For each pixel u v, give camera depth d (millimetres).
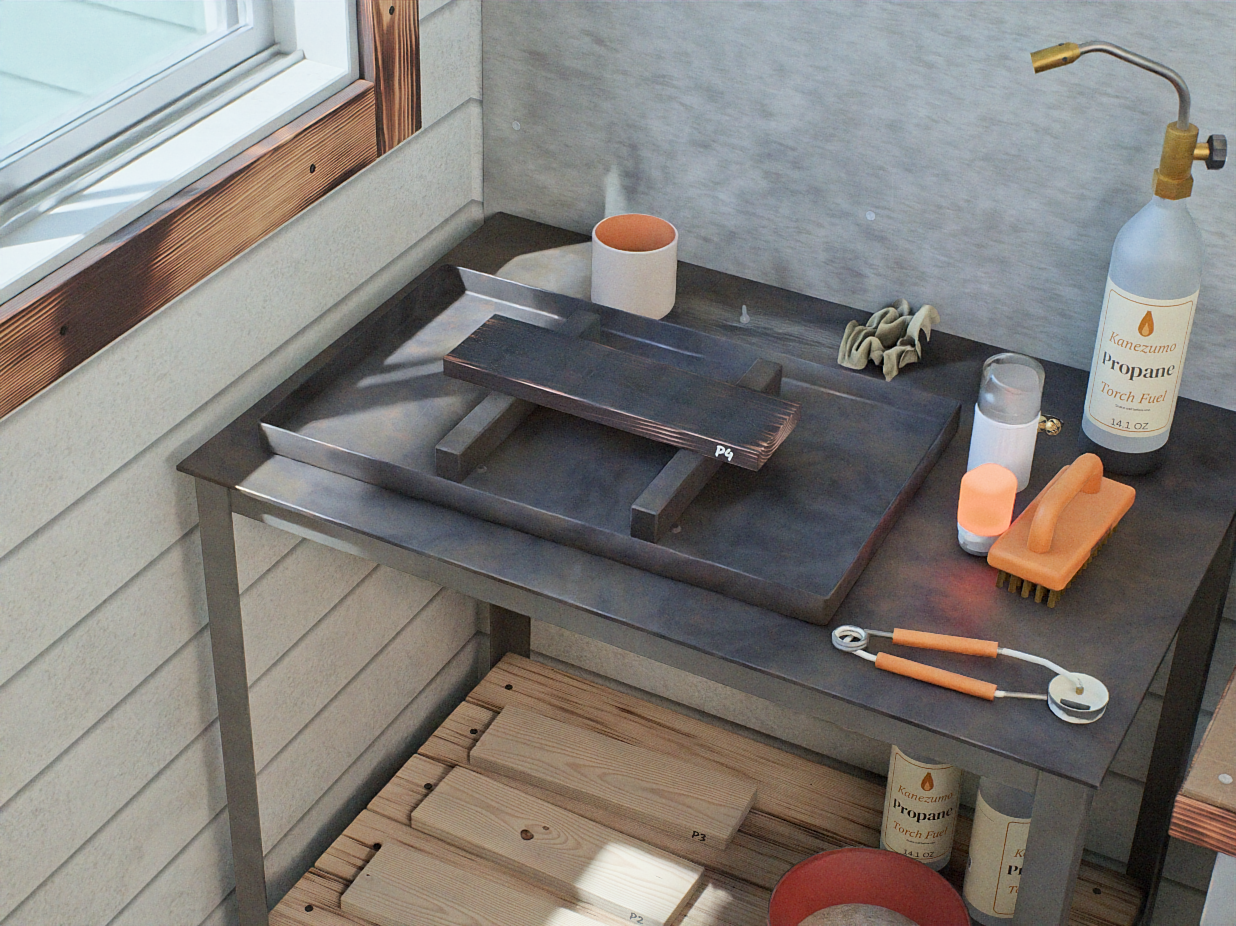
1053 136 1858
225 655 1901
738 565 1689
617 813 2253
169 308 1789
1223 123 1780
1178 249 1700
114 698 1881
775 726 2380
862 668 1592
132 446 1798
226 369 1892
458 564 1688
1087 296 1919
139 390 1784
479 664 2561
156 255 1720
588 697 2412
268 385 1962
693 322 2010
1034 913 1594
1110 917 2151
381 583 2276
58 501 1728
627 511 1747
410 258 2133
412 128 2026
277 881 2257
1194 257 1707
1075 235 1895
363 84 1938
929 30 1864
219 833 2117
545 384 1809
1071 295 1926
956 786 2108
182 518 1897
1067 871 1559
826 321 2018
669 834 2233
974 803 2297
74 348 1659
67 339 1648
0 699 1734
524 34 2067
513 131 2131
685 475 1734
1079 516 1693
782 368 1919
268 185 1835
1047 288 1934
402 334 1972
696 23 1971
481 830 2204
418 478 1744
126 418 1779
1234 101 1767
